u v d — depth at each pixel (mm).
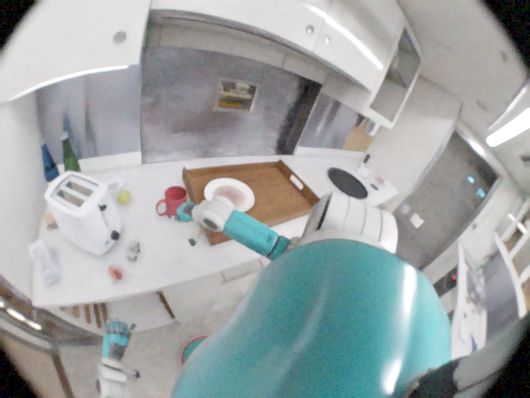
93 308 619
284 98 1059
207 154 1004
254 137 1176
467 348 328
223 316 1190
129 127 626
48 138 383
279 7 316
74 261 359
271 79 921
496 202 890
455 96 840
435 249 2446
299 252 87
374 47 528
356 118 1376
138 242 490
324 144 1414
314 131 1245
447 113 990
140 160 752
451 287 920
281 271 83
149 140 823
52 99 308
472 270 861
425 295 53
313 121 1168
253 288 94
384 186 1547
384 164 1732
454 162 1989
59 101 339
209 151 1033
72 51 152
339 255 70
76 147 511
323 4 333
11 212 170
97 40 179
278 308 60
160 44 464
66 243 378
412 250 2508
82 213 312
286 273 78
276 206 831
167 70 630
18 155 204
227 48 607
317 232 133
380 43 518
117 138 622
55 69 146
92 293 330
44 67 116
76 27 114
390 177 1696
